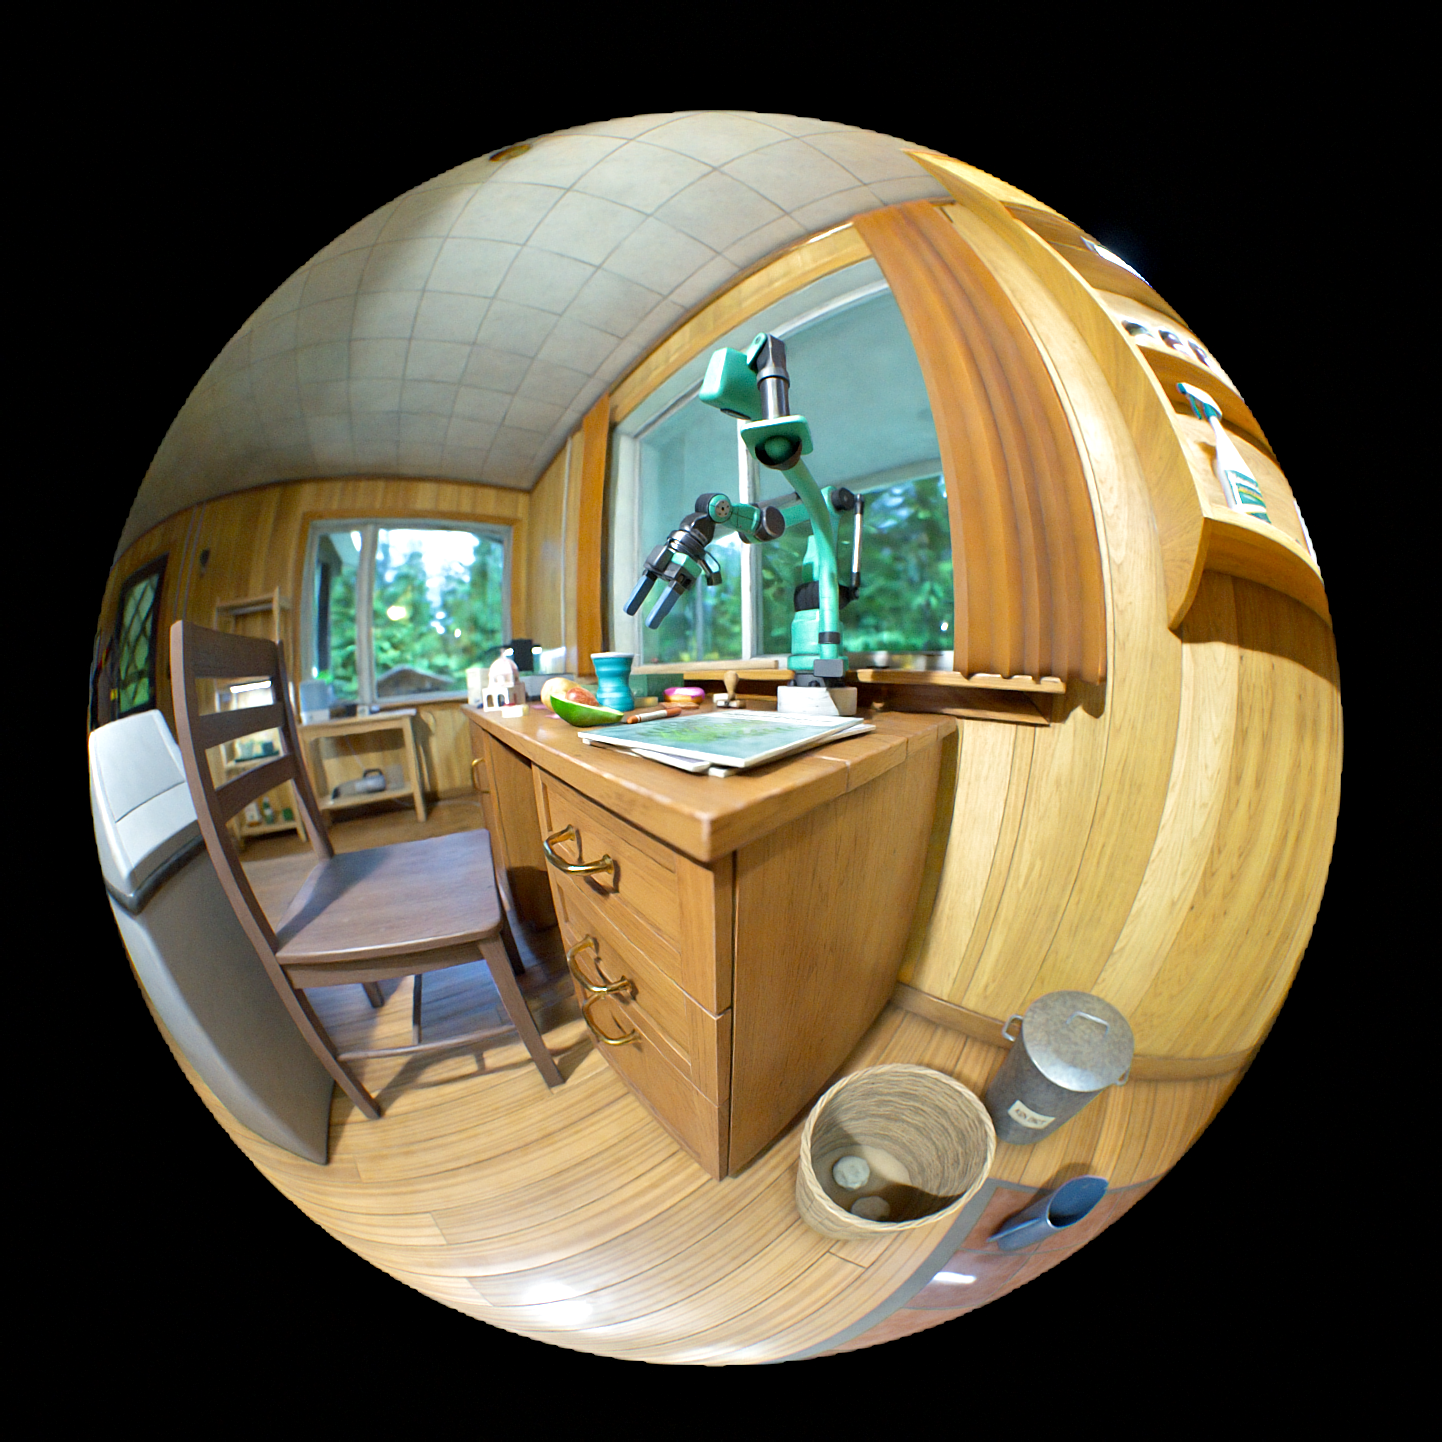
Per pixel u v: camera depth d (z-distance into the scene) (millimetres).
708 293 795
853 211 302
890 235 285
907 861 538
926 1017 673
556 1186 307
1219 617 212
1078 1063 258
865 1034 664
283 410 507
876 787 381
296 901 375
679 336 973
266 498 954
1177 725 310
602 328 941
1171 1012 232
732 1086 276
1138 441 220
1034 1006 414
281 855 1127
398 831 1667
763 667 854
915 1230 184
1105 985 380
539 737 411
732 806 190
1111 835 410
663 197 299
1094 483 337
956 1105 303
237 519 816
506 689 800
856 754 302
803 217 378
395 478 1614
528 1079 533
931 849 676
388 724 1670
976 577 482
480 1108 430
